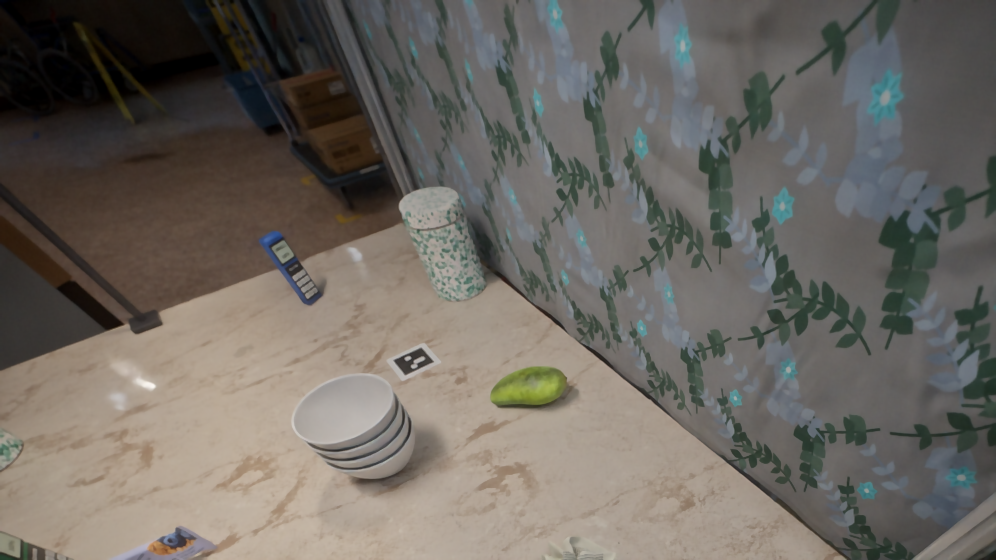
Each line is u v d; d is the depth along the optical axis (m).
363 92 0.918
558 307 0.841
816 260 0.383
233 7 3.596
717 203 0.427
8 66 4.169
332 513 0.651
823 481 0.532
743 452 0.627
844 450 0.479
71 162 3.692
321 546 0.621
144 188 3.321
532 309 0.903
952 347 0.337
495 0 0.517
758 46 0.324
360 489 0.673
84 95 4.542
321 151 2.722
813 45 0.297
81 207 3.190
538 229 0.737
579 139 0.538
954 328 0.329
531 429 0.722
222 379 0.830
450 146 0.820
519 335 0.858
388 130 0.979
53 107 4.427
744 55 0.335
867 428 0.439
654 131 0.443
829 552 0.578
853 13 0.273
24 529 0.663
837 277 0.378
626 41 0.408
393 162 1.021
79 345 0.912
